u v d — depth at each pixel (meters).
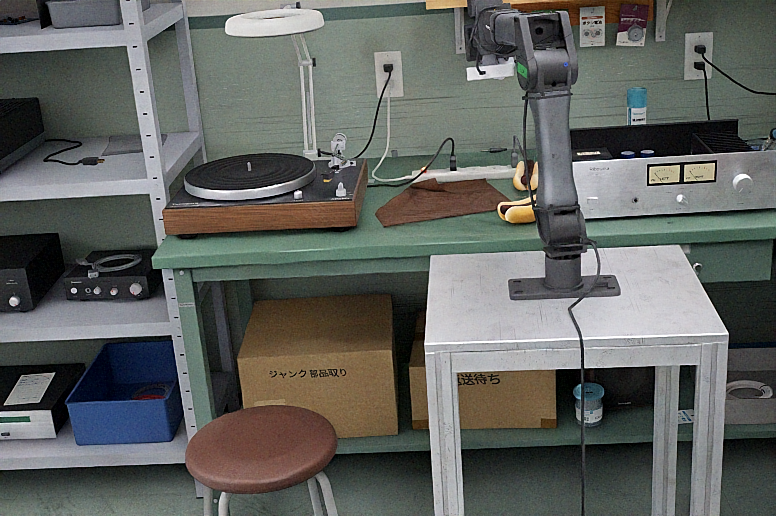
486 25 1.978
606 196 2.228
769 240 2.197
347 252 2.211
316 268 2.275
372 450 2.623
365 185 2.505
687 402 2.714
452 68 2.773
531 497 2.644
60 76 2.822
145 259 2.782
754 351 2.823
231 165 2.474
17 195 2.462
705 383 1.667
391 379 2.602
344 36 2.754
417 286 3.000
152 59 2.796
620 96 2.783
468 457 2.839
